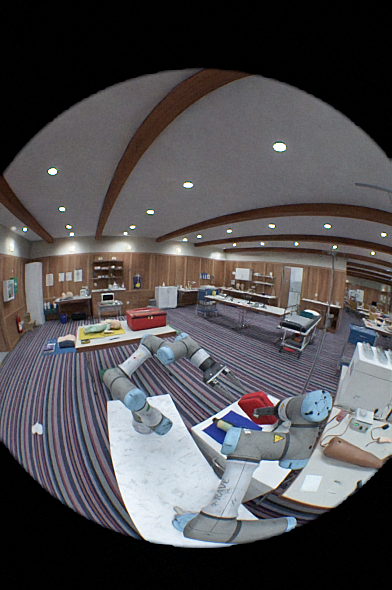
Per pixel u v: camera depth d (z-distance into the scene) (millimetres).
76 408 1190
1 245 905
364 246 2040
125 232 4499
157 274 6192
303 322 2659
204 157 1149
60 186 1013
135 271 5595
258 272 6907
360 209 1028
